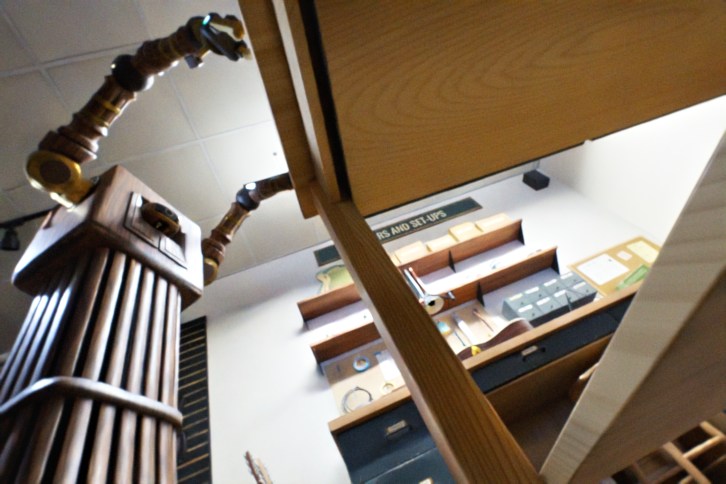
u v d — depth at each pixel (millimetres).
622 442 250
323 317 2791
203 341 2744
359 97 565
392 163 658
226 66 2348
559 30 625
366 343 2551
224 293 3137
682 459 1265
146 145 2443
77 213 842
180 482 2012
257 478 1739
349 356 2482
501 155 745
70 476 457
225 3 2158
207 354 2660
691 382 215
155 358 710
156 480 560
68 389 527
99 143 2337
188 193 2734
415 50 554
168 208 1012
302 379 2414
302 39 503
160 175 2586
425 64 573
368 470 1415
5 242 2277
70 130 895
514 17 582
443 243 2942
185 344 2744
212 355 2658
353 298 2824
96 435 519
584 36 651
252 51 587
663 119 2620
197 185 2724
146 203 1034
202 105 2427
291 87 637
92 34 2022
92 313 682
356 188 661
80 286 713
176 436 679
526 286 2760
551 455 282
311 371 2451
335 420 1540
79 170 919
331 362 2483
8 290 2664
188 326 2878
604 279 2697
